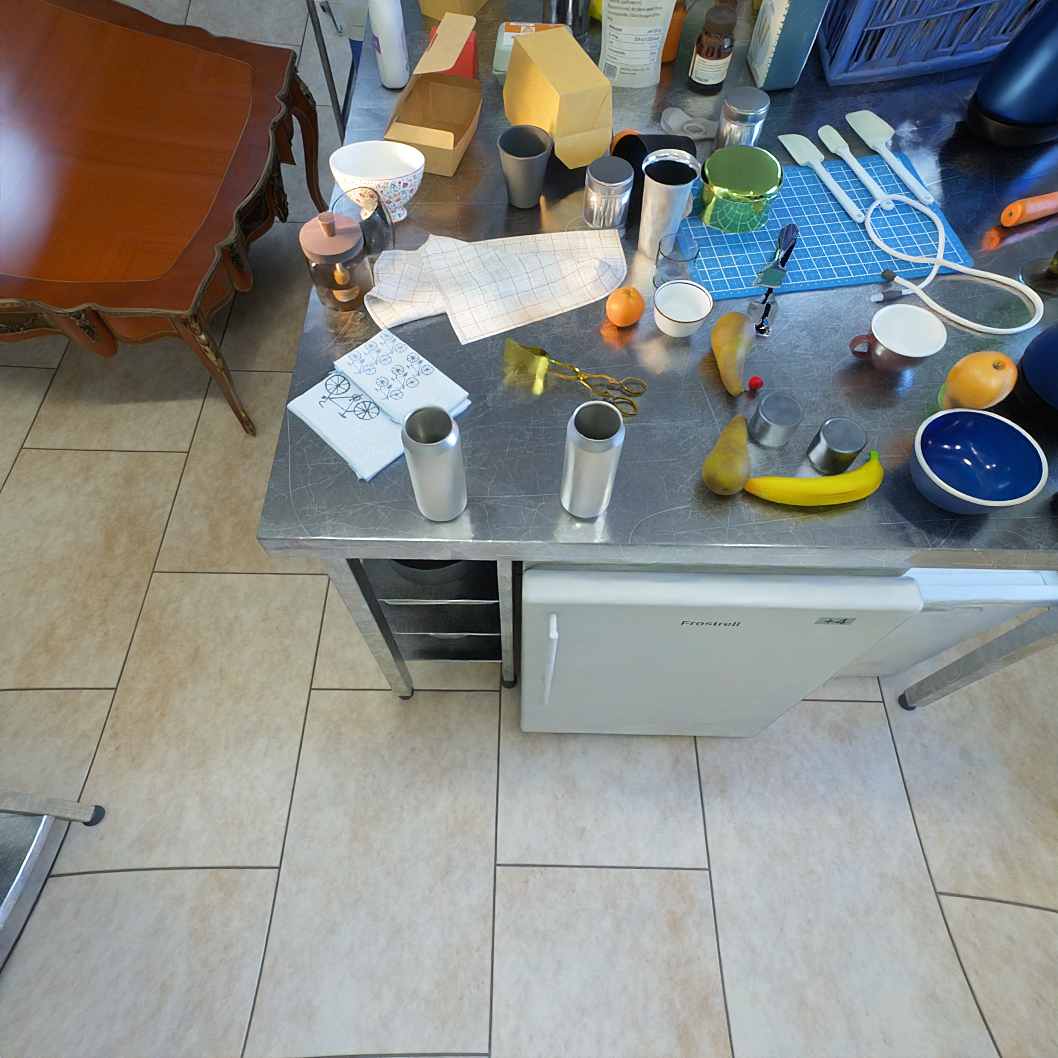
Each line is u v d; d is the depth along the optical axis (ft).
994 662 4.545
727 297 3.621
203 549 6.209
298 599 5.986
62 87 6.528
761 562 3.062
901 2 4.216
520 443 3.176
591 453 2.549
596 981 4.692
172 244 5.692
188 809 5.174
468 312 3.540
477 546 2.966
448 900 4.906
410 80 3.791
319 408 3.215
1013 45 4.037
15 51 6.662
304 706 5.545
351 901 4.897
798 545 2.935
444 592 4.171
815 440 3.069
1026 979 4.813
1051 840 5.185
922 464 2.877
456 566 4.058
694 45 4.749
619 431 2.551
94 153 6.176
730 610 3.163
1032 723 5.567
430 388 3.259
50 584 6.031
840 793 5.283
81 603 5.949
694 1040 4.562
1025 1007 4.753
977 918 4.936
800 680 4.052
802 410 3.077
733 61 4.661
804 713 5.568
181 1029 4.588
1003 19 4.375
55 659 5.714
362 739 5.426
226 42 7.018
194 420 6.895
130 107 6.488
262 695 5.584
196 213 5.876
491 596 4.161
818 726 5.520
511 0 4.988
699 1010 4.632
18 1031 4.647
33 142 6.177
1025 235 3.846
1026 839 5.178
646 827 5.148
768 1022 4.617
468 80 4.099
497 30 4.822
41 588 6.012
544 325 3.530
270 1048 4.531
